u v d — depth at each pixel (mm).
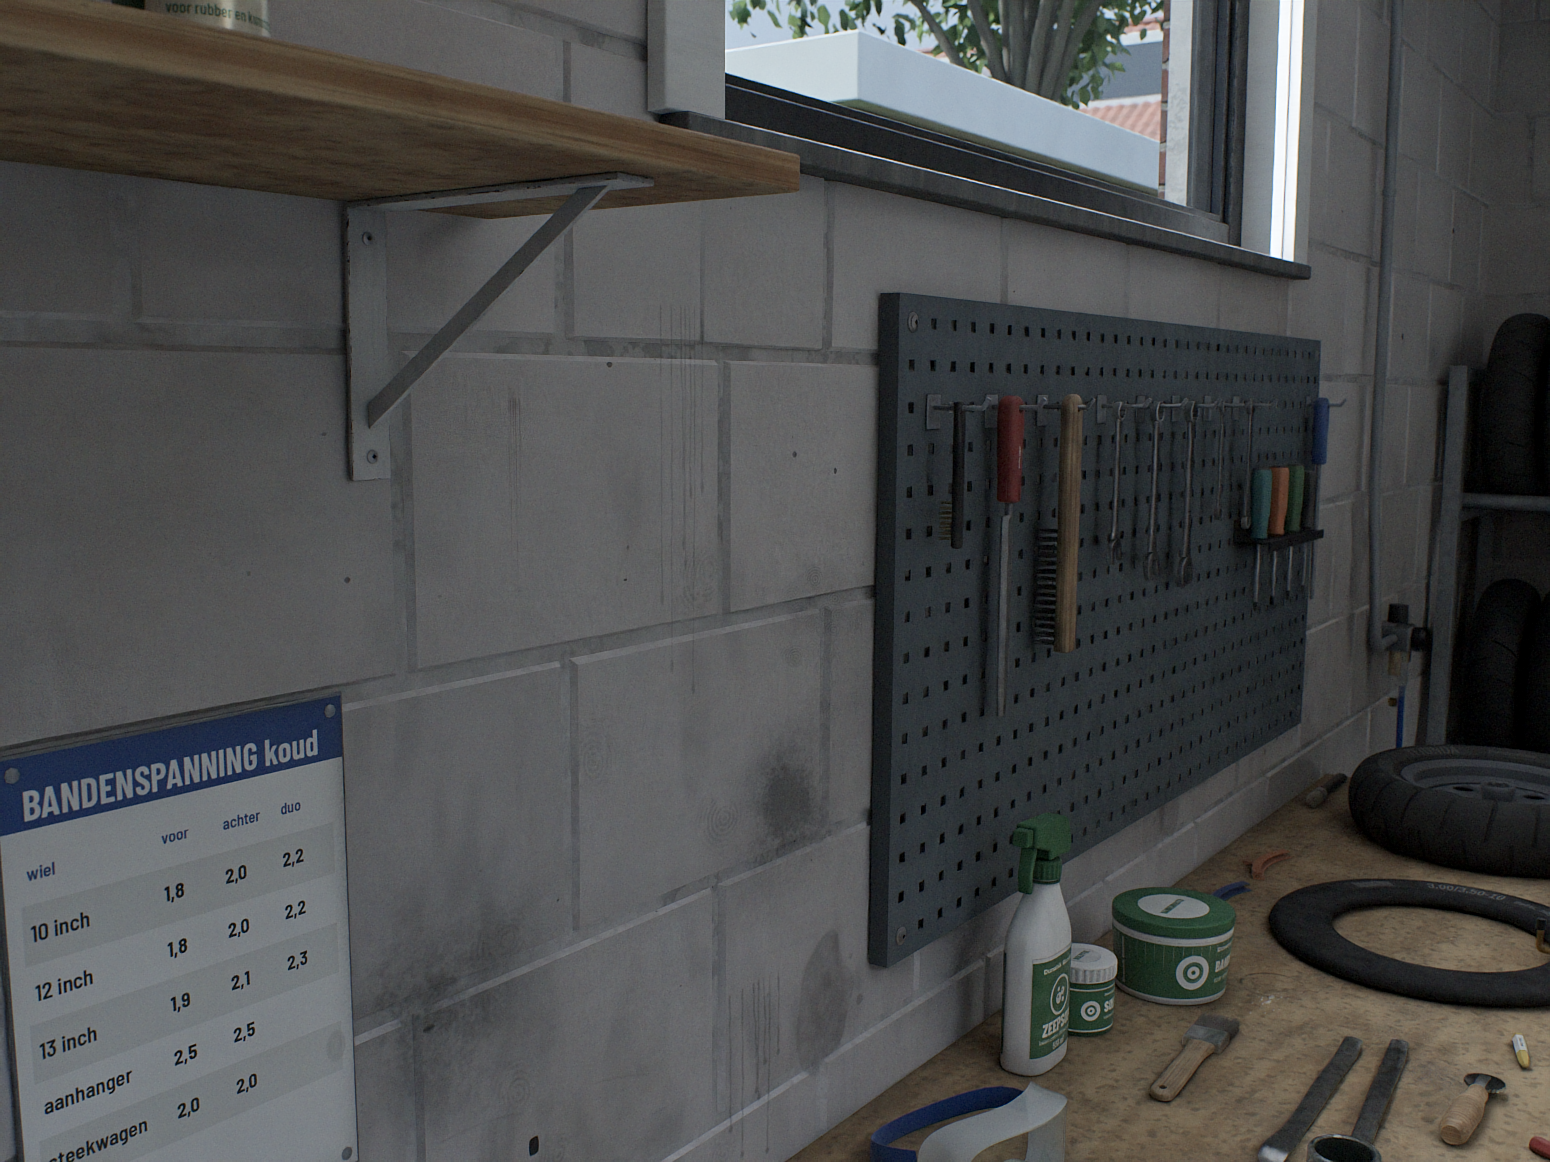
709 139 735
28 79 505
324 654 868
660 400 1094
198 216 779
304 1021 871
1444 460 3165
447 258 919
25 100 542
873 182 1259
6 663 714
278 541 836
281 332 832
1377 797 2214
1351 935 1863
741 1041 1246
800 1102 1330
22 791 721
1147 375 1783
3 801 713
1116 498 1673
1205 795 2147
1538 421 3429
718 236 1134
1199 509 1964
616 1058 1115
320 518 858
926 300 1348
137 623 769
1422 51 2851
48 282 716
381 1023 933
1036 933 1460
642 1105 1145
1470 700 3192
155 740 778
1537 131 3413
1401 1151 1325
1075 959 1579
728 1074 1235
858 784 1364
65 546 734
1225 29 2172
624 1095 1126
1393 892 1967
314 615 860
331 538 866
